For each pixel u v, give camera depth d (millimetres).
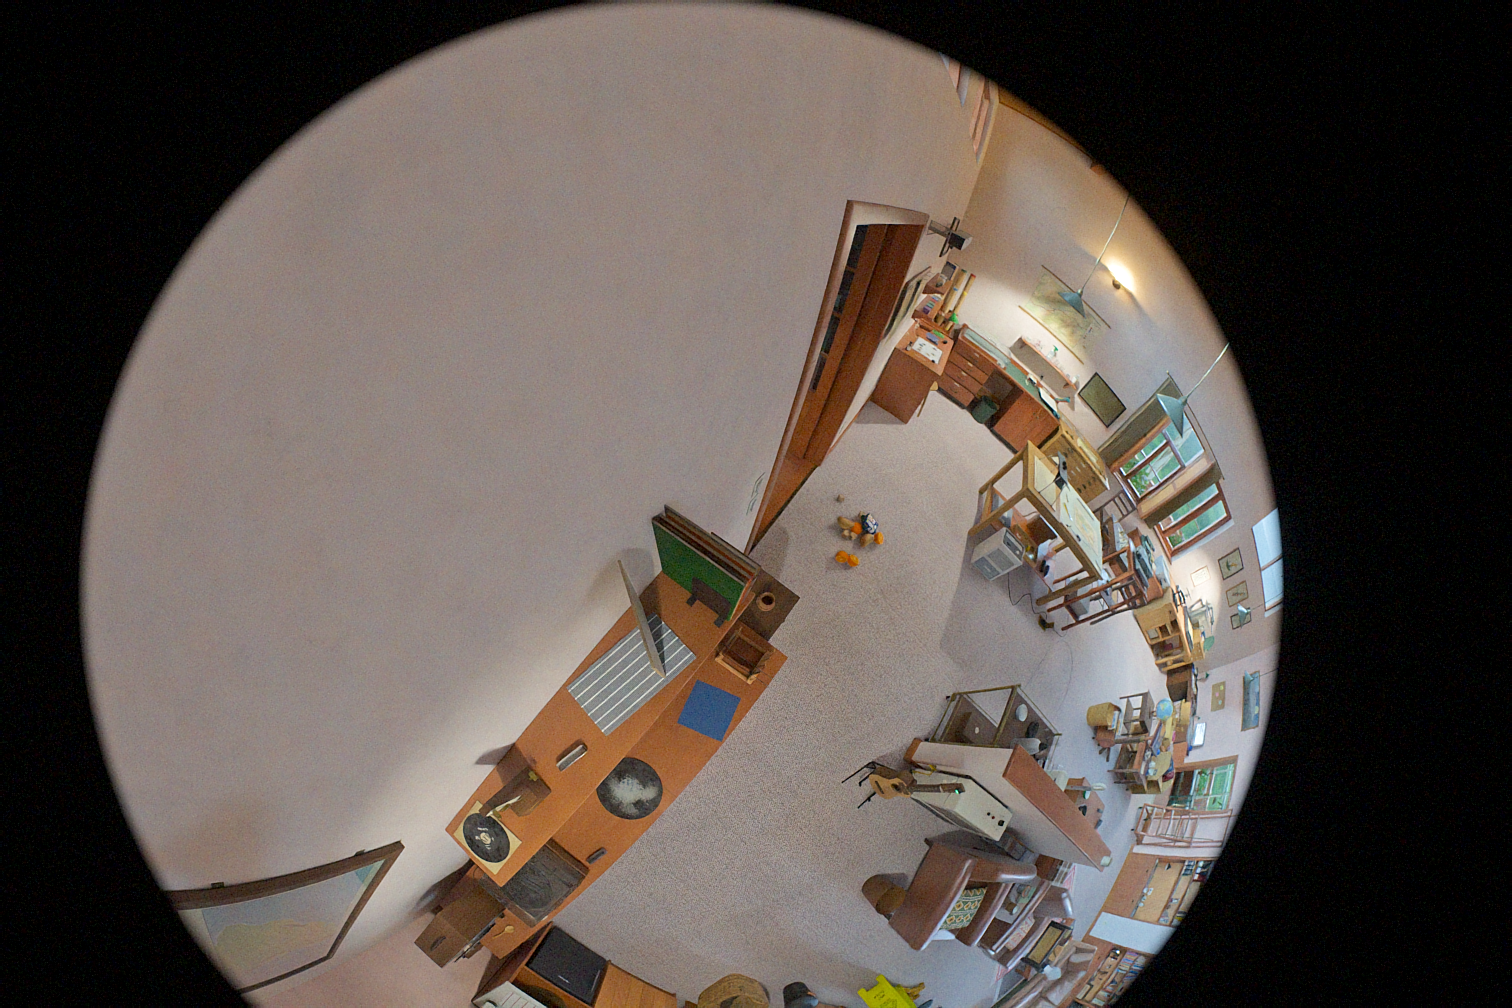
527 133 67
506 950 1020
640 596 997
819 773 2039
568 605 667
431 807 618
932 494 2716
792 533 2595
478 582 403
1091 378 1483
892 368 2591
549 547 495
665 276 294
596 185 147
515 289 191
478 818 781
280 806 183
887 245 937
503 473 332
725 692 1498
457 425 246
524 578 488
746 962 1537
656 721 1465
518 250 162
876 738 2090
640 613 753
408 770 463
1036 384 2276
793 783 2028
